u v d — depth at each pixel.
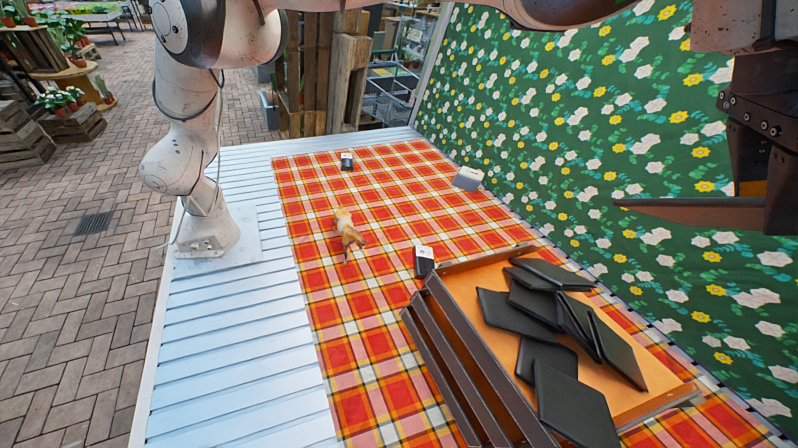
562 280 0.449
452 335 0.525
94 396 1.216
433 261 0.742
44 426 1.134
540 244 0.829
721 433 0.490
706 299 0.553
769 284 0.479
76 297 1.580
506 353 0.416
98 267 1.740
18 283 1.651
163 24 0.279
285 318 0.644
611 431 0.304
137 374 1.283
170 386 0.536
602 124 0.668
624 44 0.606
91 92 3.578
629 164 0.632
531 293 0.461
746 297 0.505
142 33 8.096
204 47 0.293
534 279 0.467
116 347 1.376
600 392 0.348
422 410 0.510
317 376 0.552
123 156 2.773
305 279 0.725
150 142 3.007
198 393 0.528
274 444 0.472
